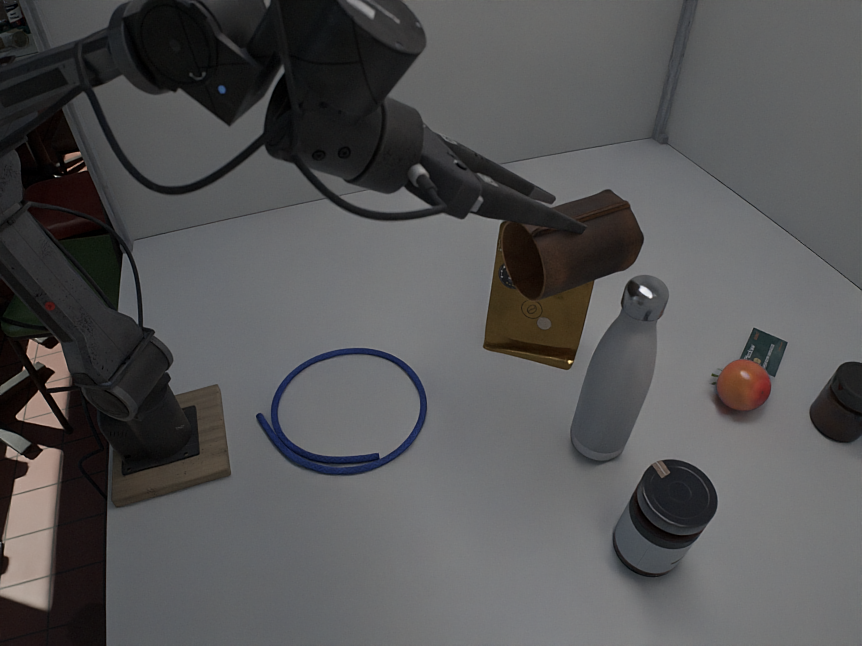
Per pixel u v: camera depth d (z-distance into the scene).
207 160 0.966
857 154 0.840
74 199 1.846
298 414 0.726
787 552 0.579
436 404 0.736
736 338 0.816
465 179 0.346
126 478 0.637
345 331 0.835
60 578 1.389
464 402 0.738
